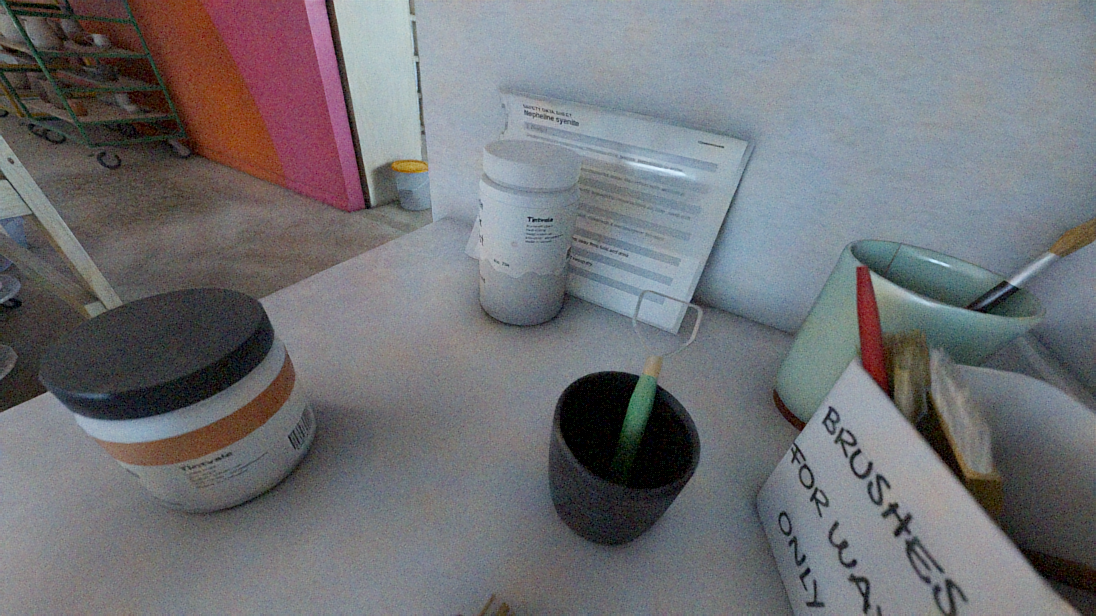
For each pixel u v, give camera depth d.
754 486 0.269
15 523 0.204
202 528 0.211
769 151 0.358
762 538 0.240
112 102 2.843
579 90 0.411
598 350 0.371
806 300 0.408
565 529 0.232
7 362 1.204
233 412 0.191
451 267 0.469
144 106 3.056
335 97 2.212
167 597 0.186
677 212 0.406
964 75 0.279
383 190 2.712
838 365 0.266
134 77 3.053
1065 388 0.240
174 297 0.210
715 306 0.460
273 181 2.833
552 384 0.328
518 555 0.217
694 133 0.365
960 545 0.128
